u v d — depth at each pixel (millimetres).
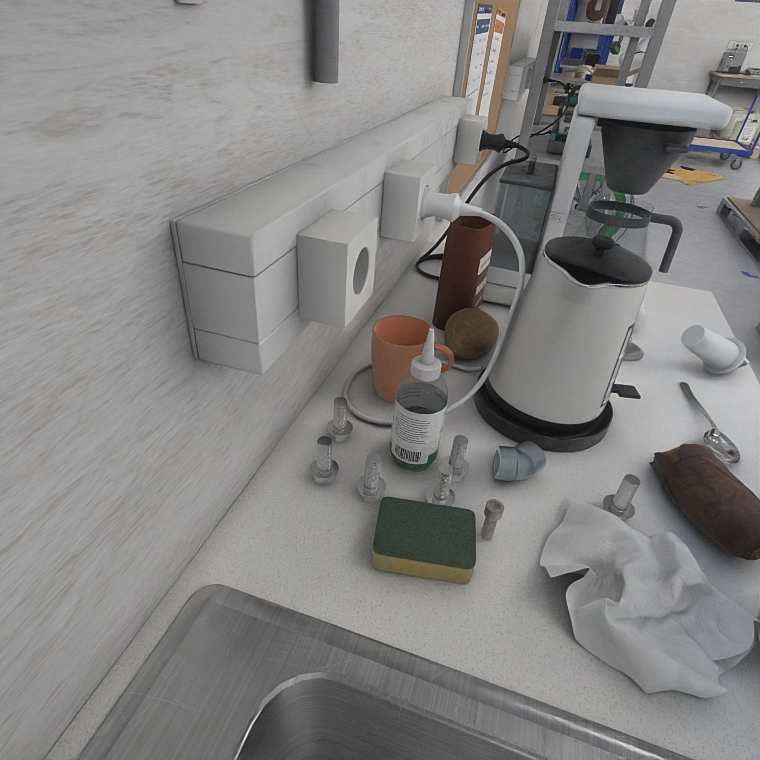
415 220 574
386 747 422
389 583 466
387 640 424
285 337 408
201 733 360
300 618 430
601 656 425
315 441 613
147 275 328
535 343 588
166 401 379
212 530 500
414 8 715
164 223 332
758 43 9059
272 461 581
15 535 279
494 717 381
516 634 436
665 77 9680
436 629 435
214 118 356
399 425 549
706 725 391
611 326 554
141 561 397
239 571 465
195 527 466
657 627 449
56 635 328
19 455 269
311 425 636
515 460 561
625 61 2464
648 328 918
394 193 565
